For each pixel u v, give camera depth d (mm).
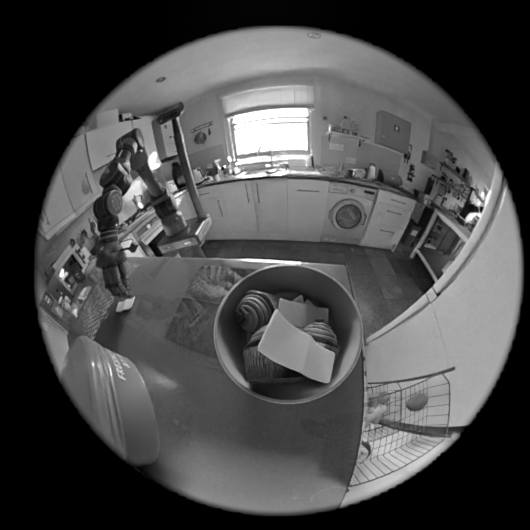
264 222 1695
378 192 1156
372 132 968
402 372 405
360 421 99
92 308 213
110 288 185
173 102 573
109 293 269
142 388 110
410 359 388
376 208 1292
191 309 243
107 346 147
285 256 1692
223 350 141
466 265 184
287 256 1690
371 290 1273
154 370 149
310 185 1272
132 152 182
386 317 1047
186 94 534
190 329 214
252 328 163
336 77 454
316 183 1245
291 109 962
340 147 1241
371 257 1615
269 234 1885
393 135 803
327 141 1242
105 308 224
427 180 1106
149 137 671
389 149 1058
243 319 164
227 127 1178
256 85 682
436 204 1150
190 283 292
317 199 1378
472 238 144
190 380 152
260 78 591
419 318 409
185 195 1407
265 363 96
